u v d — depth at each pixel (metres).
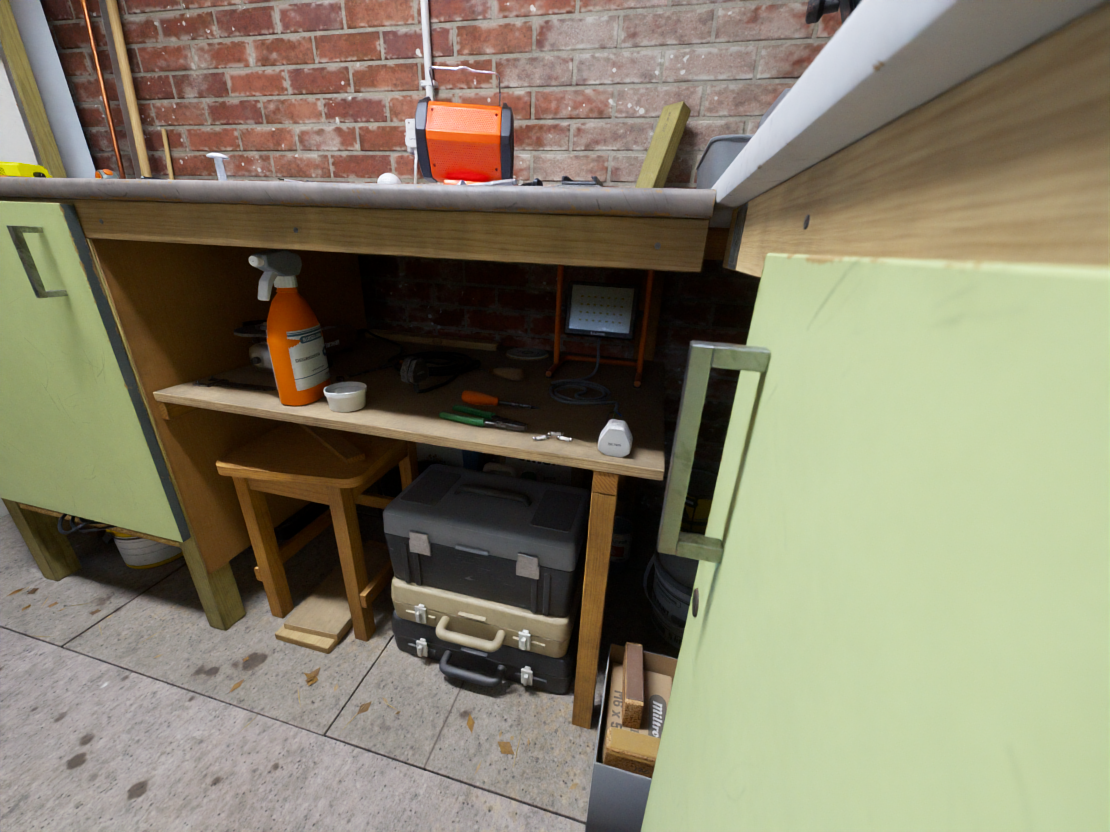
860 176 0.161
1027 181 0.085
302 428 0.983
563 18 1.046
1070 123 0.077
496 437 0.646
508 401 0.794
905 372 0.085
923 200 0.119
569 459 0.602
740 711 0.160
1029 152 0.085
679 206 0.433
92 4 1.316
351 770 0.731
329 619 0.973
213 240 0.600
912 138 0.129
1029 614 0.053
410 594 0.864
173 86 1.352
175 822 0.658
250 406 0.718
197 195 0.564
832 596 0.103
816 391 0.128
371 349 1.110
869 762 0.081
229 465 0.816
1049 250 0.078
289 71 1.247
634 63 1.041
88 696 0.827
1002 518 0.059
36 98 1.194
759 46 0.976
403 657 0.932
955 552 0.066
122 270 0.698
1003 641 0.056
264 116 1.316
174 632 0.965
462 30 1.104
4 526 1.272
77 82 1.426
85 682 0.851
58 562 1.082
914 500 0.077
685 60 1.015
